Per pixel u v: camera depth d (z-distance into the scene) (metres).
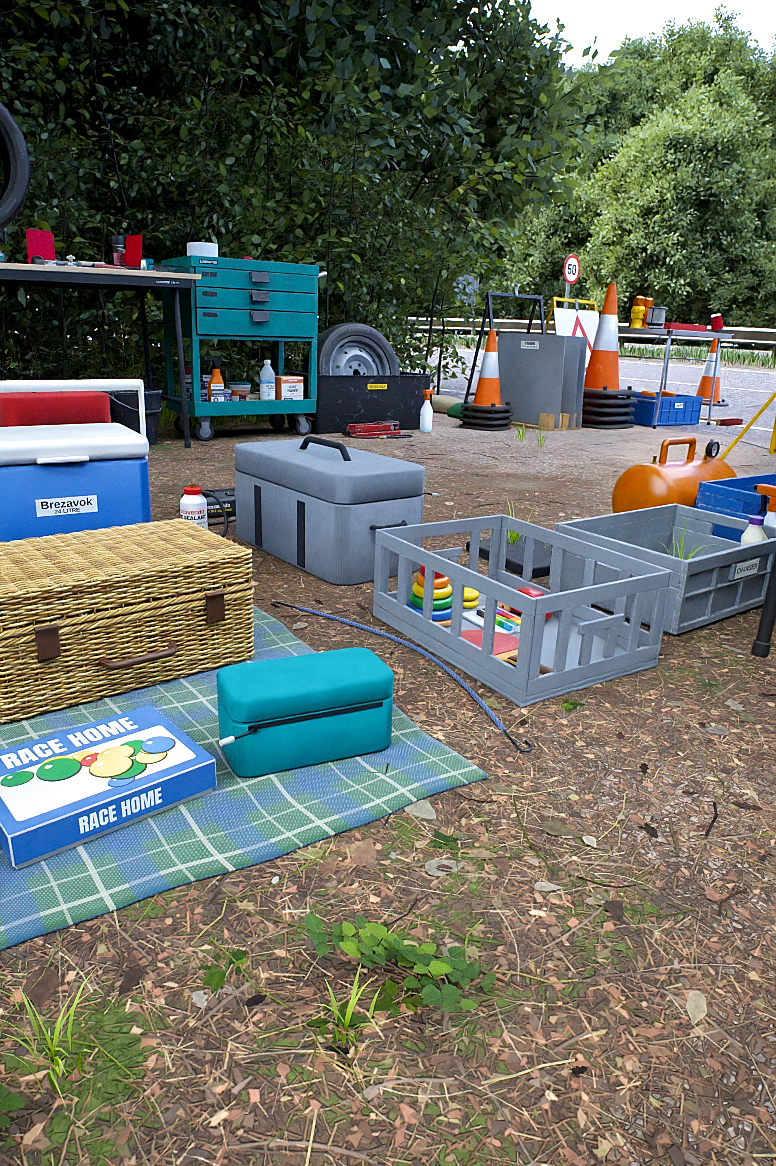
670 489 2.144
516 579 1.732
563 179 7.517
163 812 0.939
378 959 0.661
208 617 1.283
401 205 5.281
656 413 5.408
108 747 0.983
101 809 0.872
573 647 1.484
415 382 4.668
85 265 3.658
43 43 5.699
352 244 5.840
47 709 1.157
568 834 0.931
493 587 1.269
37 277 3.080
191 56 5.649
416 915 0.790
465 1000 0.655
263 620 1.565
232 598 1.313
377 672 1.072
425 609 1.453
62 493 1.518
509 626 1.542
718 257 28.006
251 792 0.988
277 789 0.997
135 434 1.594
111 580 1.167
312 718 1.026
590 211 34.066
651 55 36.563
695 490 2.202
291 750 1.029
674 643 1.539
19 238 4.398
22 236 4.359
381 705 1.067
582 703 1.271
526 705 1.256
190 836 0.895
